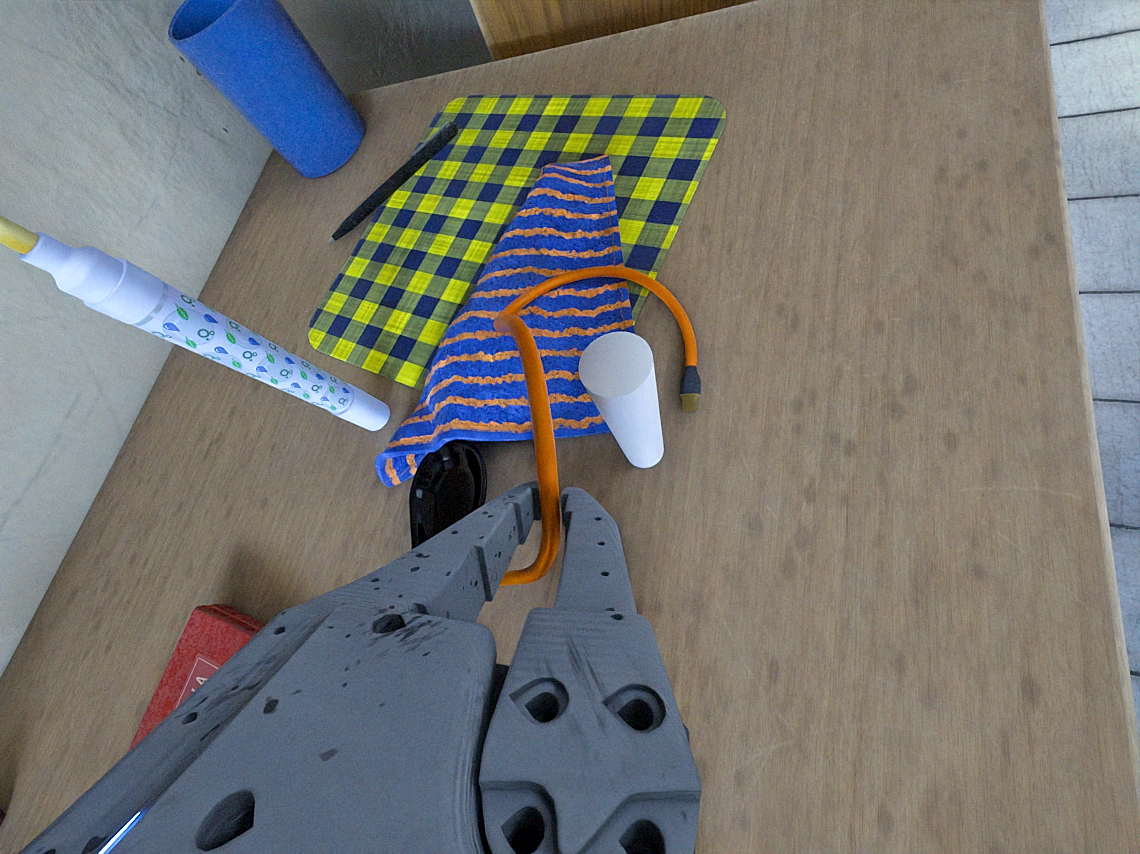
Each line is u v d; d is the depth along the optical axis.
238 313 0.342
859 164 0.218
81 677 0.267
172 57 0.338
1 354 0.275
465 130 0.327
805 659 0.160
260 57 0.290
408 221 0.313
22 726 0.269
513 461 0.224
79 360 0.308
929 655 0.150
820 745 0.151
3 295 0.273
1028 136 0.197
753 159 0.239
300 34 0.310
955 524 0.159
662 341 0.220
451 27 0.639
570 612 0.056
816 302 0.202
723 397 0.201
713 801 0.155
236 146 0.386
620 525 0.196
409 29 0.563
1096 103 1.075
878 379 0.183
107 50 0.304
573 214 0.248
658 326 0.223
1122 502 0.823
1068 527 0.149
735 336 0.209
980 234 0.189
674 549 0.186
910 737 0.144
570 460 0.214
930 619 0.153
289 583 0.242
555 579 0.197
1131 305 0.919
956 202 0.197
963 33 0.224
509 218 0.282
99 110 0.303
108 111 0.308
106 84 0.305
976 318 0.179
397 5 0.540
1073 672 0.138
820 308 0.200
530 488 0.113
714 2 0.376
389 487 0.243
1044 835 0.129
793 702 0.157
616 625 0.052
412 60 0.574
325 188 0.363
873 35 0.241
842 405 0.184
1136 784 0.127
